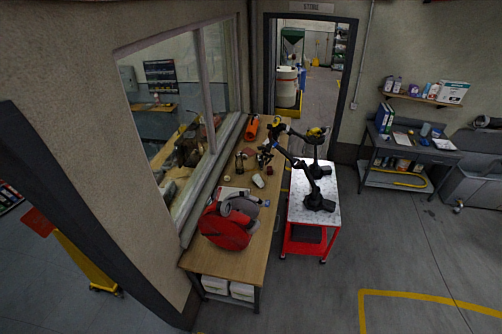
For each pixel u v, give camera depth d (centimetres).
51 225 141.7
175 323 157.8
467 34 203.8
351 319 180.8
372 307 187.0
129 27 76.2
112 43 70.0
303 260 234.1
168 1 96.3
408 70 241.1
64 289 201.7
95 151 71.5
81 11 56.4
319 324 180.3
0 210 277.5
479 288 192.9
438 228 249.2
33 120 48.9
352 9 216.4
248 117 298.8
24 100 46.5
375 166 320.1
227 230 136.2
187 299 166.5
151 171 115.7
